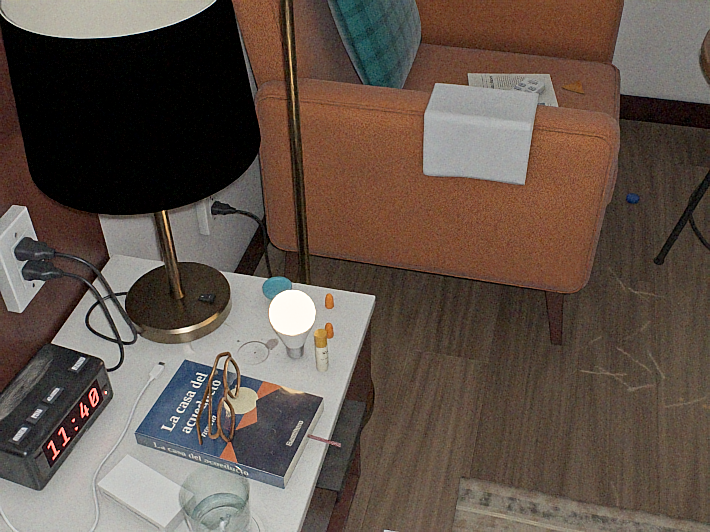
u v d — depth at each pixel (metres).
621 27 2.473
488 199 1.673
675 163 2.467
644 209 2.307
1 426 0.980
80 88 0.859
